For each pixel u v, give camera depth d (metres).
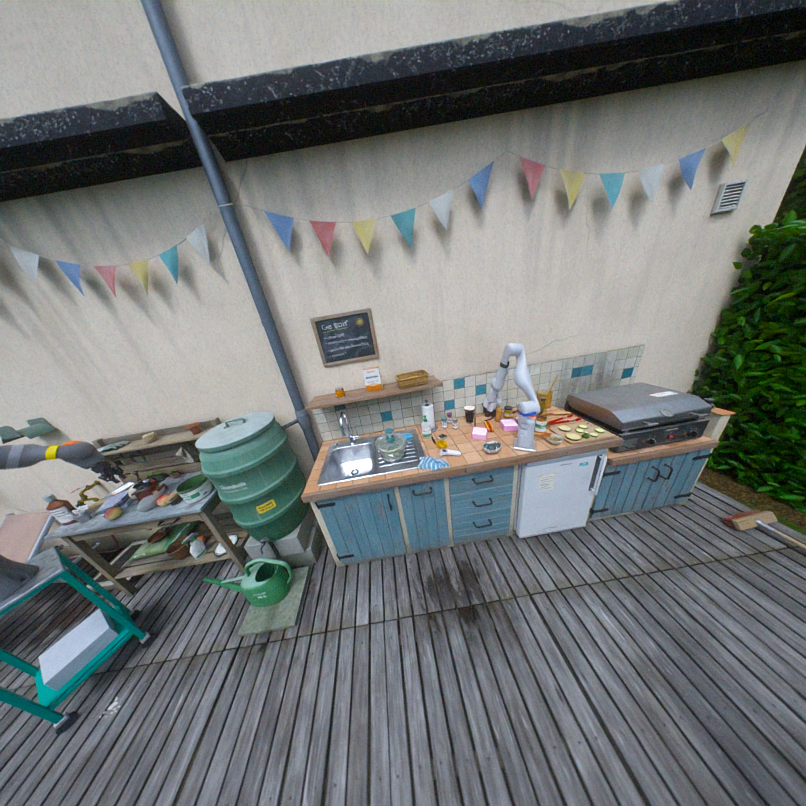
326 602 1.508
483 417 1.851
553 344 1.757
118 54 1.045
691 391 2.027
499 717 0.989
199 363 1.618
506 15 1.084
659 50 1.070
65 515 1.449
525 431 1.341
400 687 1.114
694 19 0.989
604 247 1.513
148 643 1.442
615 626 1.185
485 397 1.866
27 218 1.245
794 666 0.984
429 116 1.176
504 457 1.358
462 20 1.080
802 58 1.214
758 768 0.803
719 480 1.866
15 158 1.040
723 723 0.891
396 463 1.480
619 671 1.049
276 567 1.635
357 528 1.527
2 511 1.996
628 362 1.835
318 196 1.299
